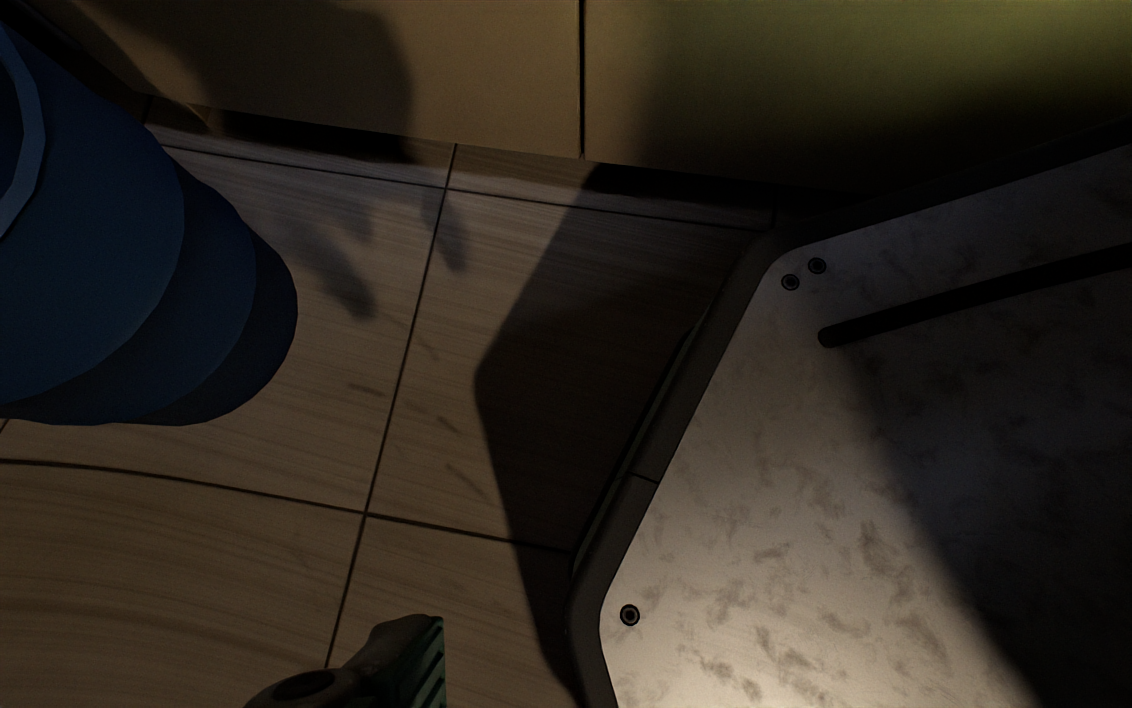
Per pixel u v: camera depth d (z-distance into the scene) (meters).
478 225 0.591
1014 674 0.240
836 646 0.244
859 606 0.247
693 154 0.493
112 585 0.528
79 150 0.333
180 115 0.641
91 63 0.657
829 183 0.499
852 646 0.243
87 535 0.540
